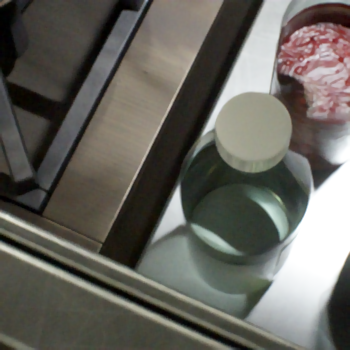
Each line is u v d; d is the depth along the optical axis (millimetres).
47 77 973
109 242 643
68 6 1000
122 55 672
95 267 250
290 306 592
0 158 946
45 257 256
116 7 997
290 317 590
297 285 596
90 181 640
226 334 244
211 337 245
